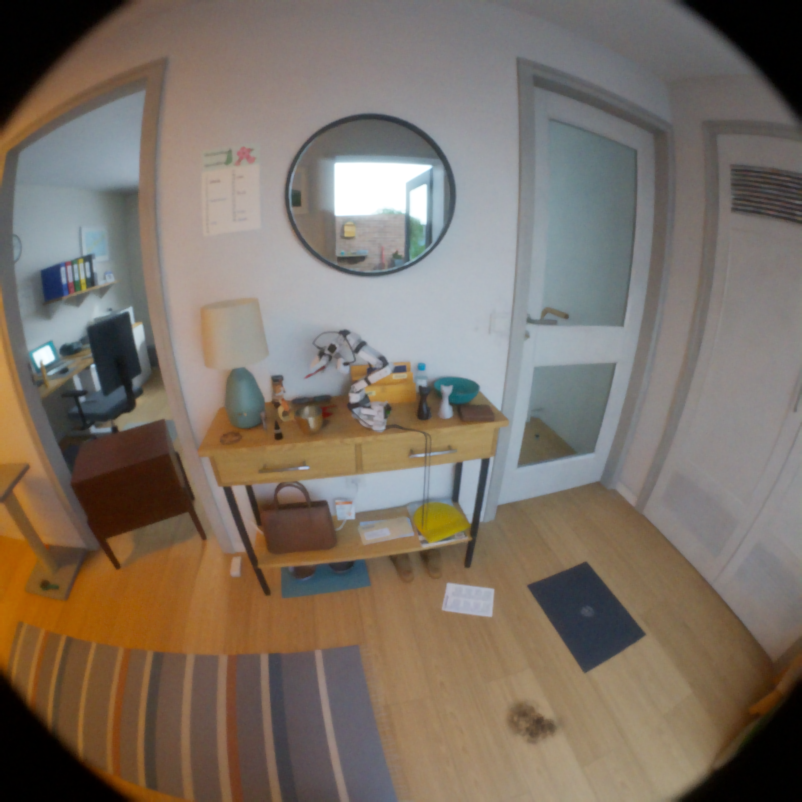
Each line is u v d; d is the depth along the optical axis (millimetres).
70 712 501
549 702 881
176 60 645
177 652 988
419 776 670
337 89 858
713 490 1234
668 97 993
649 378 1650
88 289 2489
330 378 1288
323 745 759
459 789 616
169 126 769
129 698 718
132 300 3848
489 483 1687
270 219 1009
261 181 947
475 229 1167
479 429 1134
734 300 1054
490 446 1213
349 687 978
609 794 462
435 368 1364
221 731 732
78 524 1270
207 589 1311
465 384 1340
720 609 1029
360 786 627
